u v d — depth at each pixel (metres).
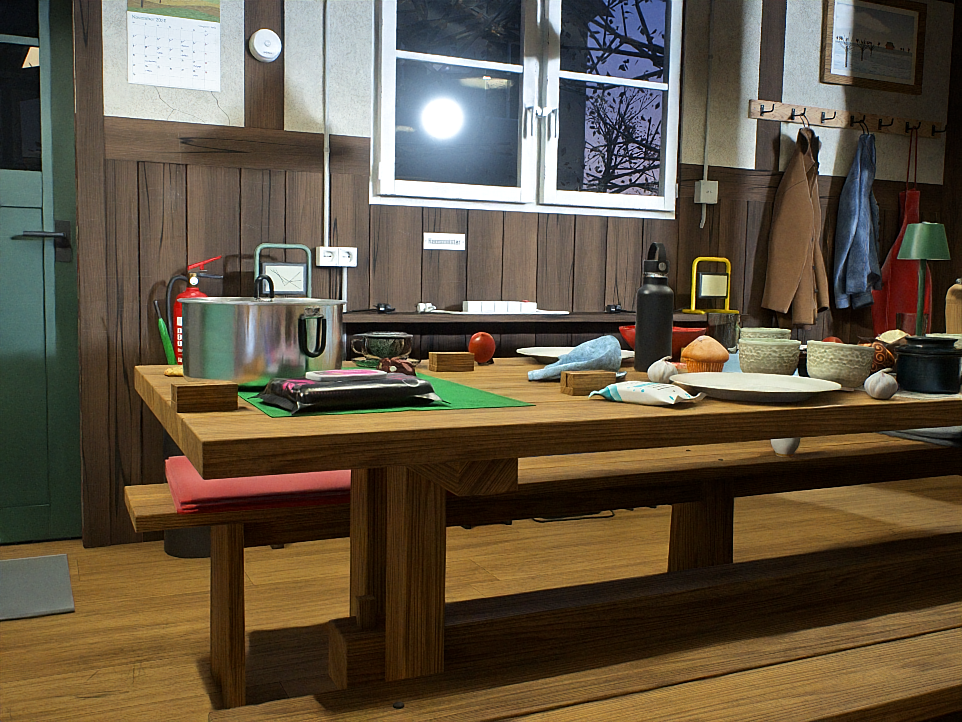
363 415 1.234
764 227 4.251
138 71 3.089
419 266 3.572
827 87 4.328
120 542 3.209
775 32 4.170
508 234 3.716
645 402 1.381
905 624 1.344
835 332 4.492
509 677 1.141
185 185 3.191
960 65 4.589
